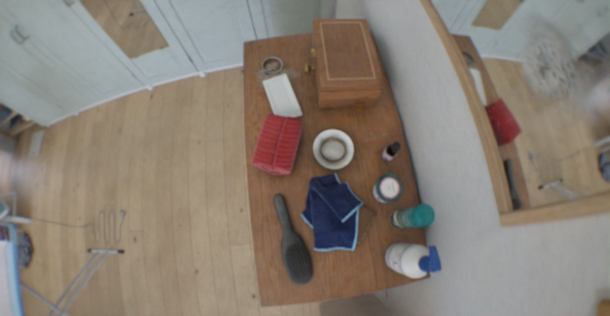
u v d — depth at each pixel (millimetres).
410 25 527
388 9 624
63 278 1262
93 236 1374
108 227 1398
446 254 513
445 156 491
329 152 637
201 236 1408
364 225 580
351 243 573
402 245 517
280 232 593
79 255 1327
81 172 1499
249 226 1430
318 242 568
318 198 592
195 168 1517
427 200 599
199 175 1505
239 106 1630
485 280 363
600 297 121
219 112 1619
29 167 1503
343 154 636
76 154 1539
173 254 1373
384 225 598
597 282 131
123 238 1384
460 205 449
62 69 1067
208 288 1327
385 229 596
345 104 657
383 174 632
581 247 165
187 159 1532
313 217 581
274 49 733
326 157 634
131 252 1362
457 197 459
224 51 1471
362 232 576
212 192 1479
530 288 247
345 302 1218
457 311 453
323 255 579
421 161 611
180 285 1324
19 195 1420
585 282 149
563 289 184
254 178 626
